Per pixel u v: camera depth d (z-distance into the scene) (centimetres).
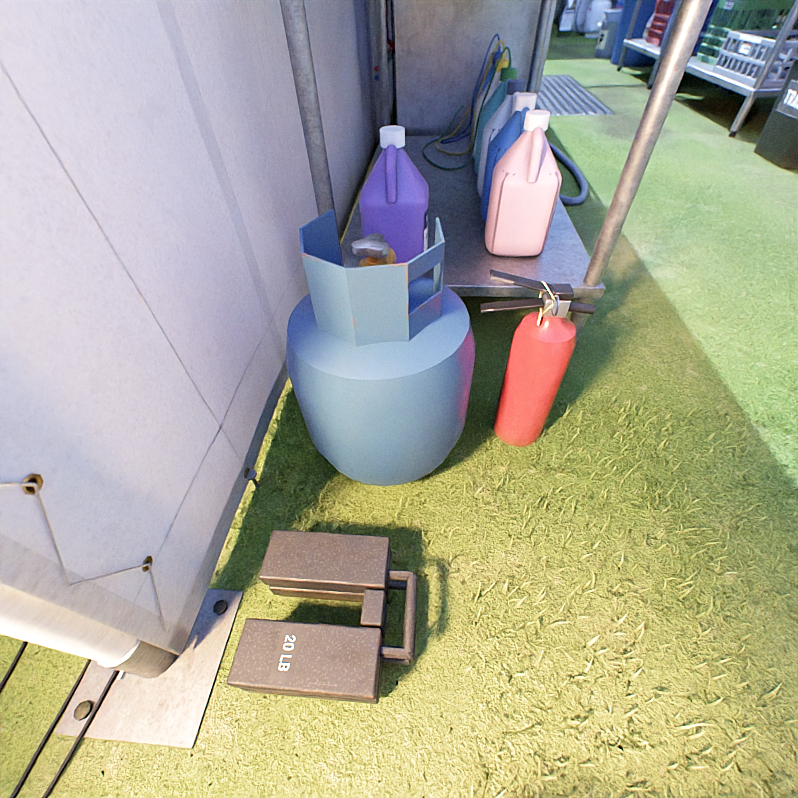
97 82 40.7
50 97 35.5
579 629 60.6
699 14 56.4
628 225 153.4
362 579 56.9
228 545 71.3
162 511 52.4
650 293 121.5
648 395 92.3
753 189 173.6
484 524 72.6
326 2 118.3
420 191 81.0
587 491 76.5
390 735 52.9
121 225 43.9
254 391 79.6
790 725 52.4
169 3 50.3
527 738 52.3
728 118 251.8
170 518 54.1
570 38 551.6
